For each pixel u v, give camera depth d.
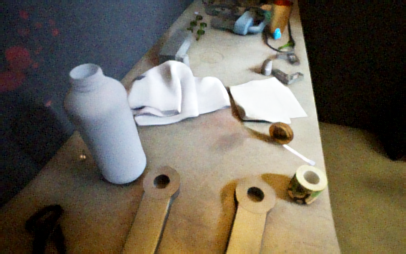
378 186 1.369
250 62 0.729
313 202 0.385
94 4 0.502
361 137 1.651
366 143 1.609
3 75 0.352
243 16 0.897
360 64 1.388
